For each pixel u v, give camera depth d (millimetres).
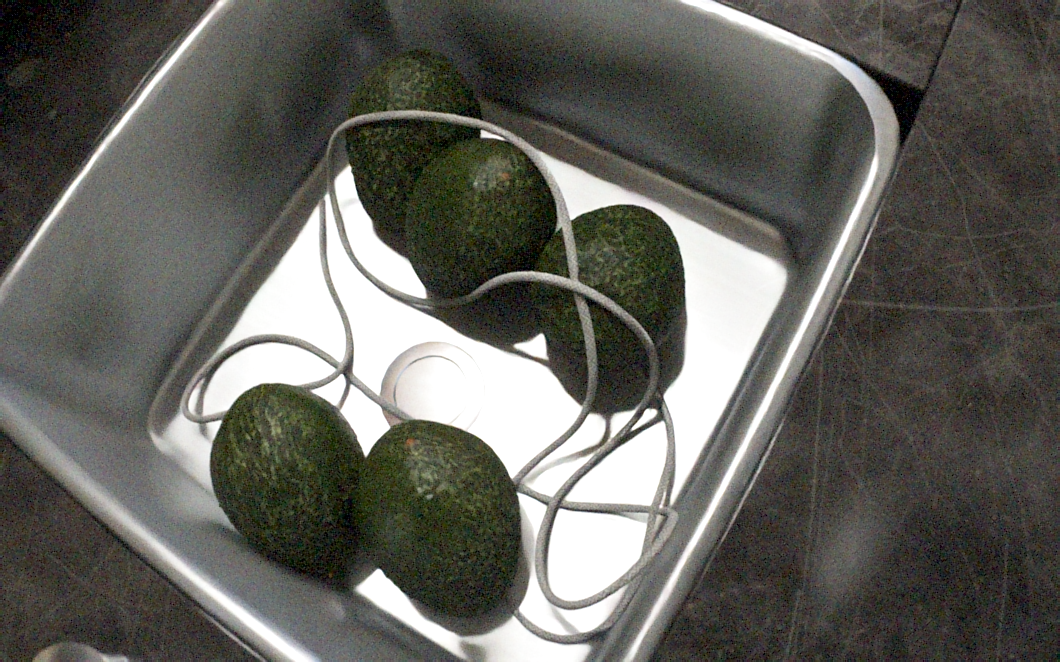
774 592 233
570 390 403
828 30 303
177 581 250
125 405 397
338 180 460
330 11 407
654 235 361
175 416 418
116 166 325
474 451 331
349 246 439
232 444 324
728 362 399
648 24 333
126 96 328
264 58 379
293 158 442
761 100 336
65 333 340
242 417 328
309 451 326
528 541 378
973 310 257
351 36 434
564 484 380
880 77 297
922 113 286
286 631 244
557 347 366
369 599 374
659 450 388
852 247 269
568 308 347
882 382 252
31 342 320
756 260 417
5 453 273
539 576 347
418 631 367
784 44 302
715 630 231
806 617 229
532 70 419
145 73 331
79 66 338
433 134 391
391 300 429
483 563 322
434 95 389
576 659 356
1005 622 220
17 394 300
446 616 369
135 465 341
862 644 224
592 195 440
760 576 235
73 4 355
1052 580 223
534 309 371
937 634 222
